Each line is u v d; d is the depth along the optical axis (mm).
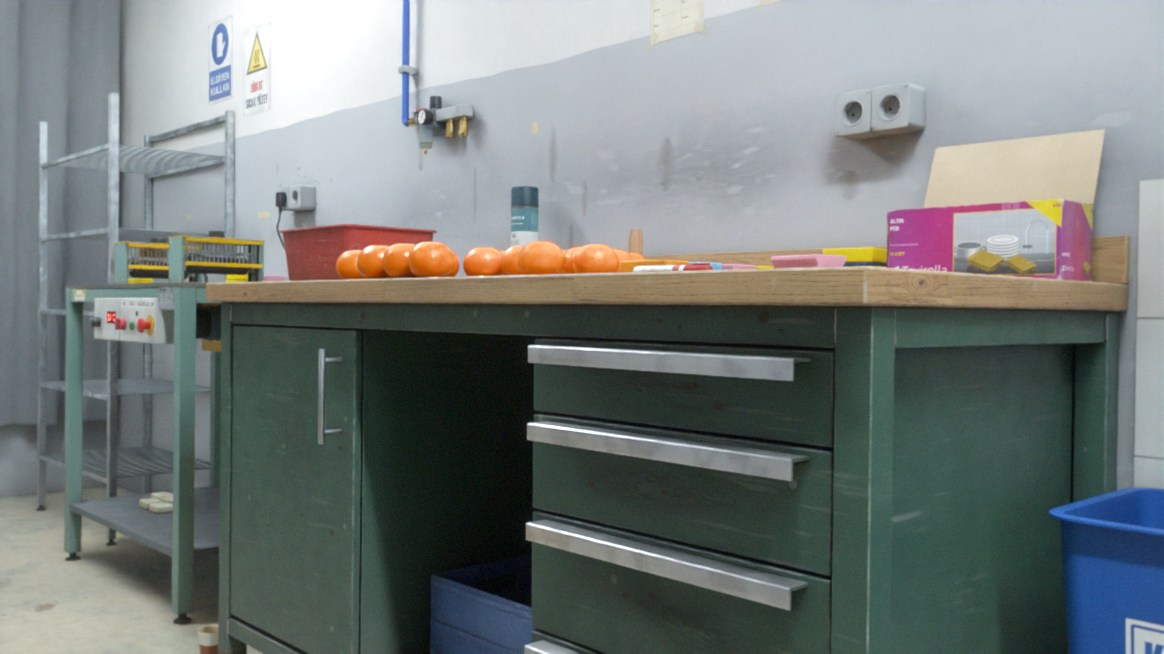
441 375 1949
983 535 1340
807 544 1128
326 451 1896
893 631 1193
